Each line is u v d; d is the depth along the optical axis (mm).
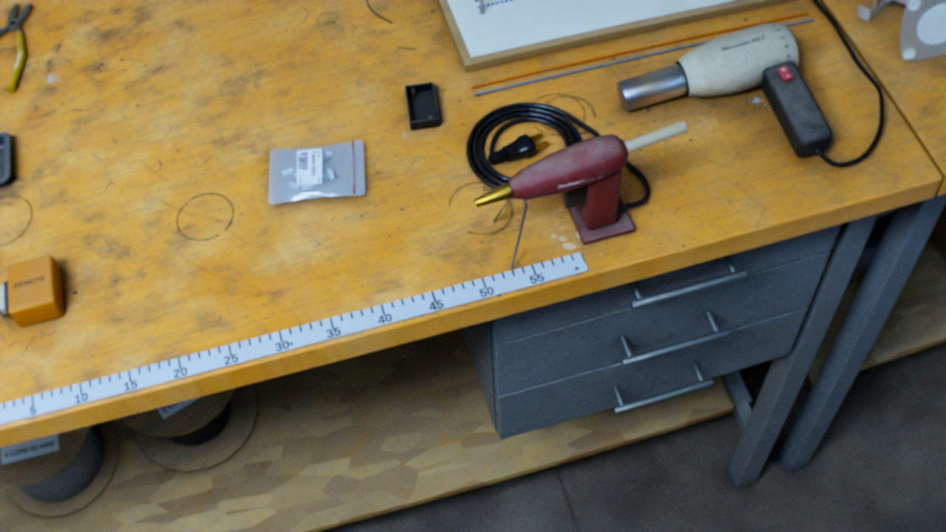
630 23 1199
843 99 1139
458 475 1674
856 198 1060
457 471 1678
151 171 1117
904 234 1248
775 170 1084
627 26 1197
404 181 1094
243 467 1694
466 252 1040
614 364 1291
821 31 1202
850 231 1187
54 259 1056
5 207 1099
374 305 1009
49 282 1000
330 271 1033
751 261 1183
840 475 1829
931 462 1832
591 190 988
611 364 1291
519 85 1164
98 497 1668
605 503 1824
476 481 1667
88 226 1078
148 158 1128
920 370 1941
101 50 1232
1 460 1557
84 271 1045
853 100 1138
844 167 1084
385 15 1240
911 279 1848
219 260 1046
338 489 1667
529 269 1024
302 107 1160
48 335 1003
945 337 1776
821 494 1811
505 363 1207
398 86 1172
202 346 990
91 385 968
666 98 1124
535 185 959
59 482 1612
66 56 1230
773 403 1547
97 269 1046
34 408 955
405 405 1749
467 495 1844
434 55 1197
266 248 1052
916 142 1100
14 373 979
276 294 1021
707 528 1788
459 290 1014
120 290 1030
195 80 1193
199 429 1676
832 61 1173
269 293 1022
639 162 1096
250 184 1100
